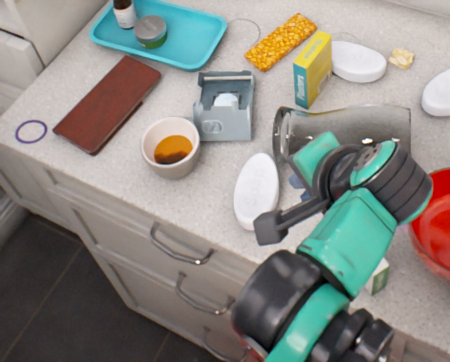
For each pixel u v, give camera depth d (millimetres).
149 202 745
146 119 834
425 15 946
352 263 327
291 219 406
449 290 652
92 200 934
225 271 858
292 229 710
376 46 906
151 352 1391
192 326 1244
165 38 926
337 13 960
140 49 923
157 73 869
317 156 455
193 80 879
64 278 1523
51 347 1410
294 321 300
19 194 1510
